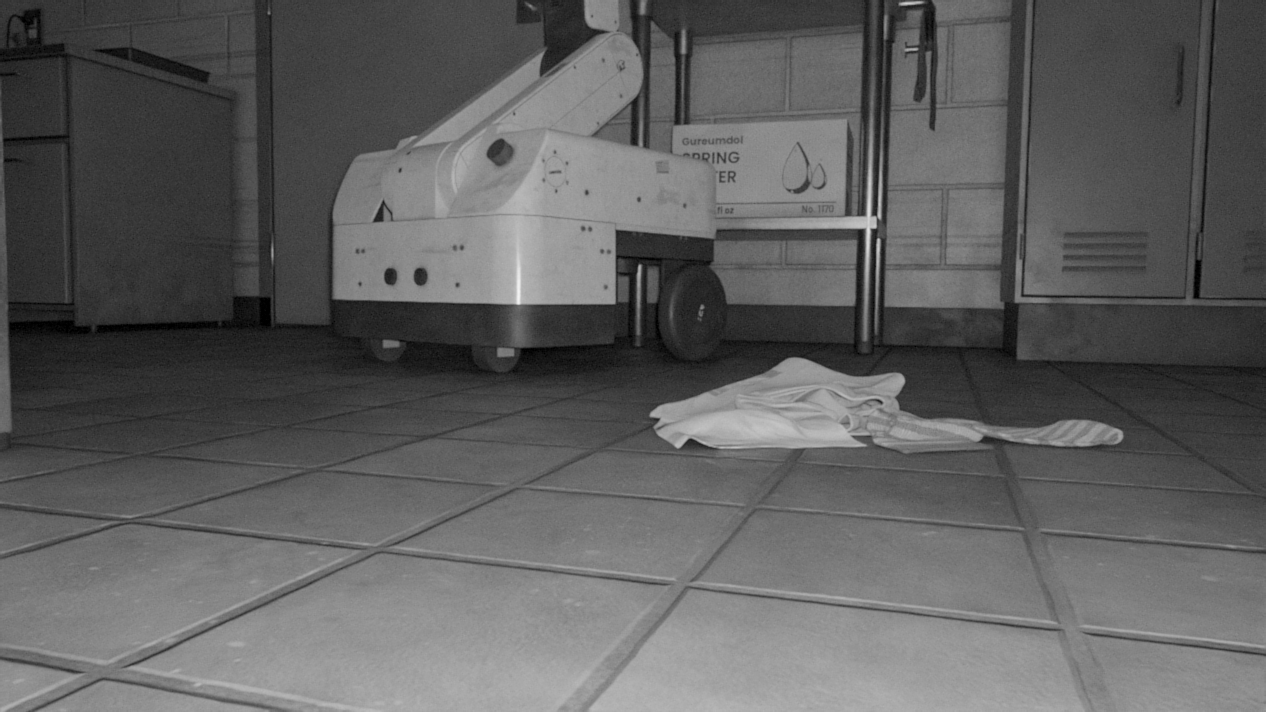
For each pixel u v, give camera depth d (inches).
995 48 89.52
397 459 27.71
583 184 56.81
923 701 11.65
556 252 55.23
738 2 86.07
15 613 14.35
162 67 108.34
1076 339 73.03
